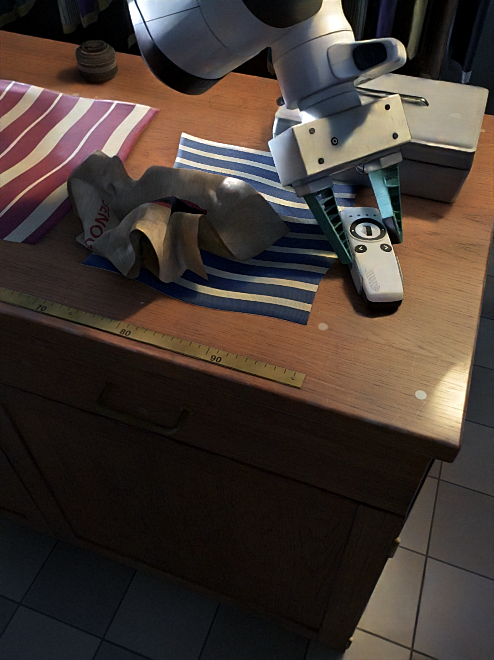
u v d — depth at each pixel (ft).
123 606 4.113
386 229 2.189
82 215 2.179
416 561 4.318
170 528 3.273
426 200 2.448
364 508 2.267
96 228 2.180
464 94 2.486
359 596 2.934
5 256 2.214
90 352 2.014
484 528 4.485
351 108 2.001
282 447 2.156
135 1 1.918
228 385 1.858
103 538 3.859
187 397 2.139
